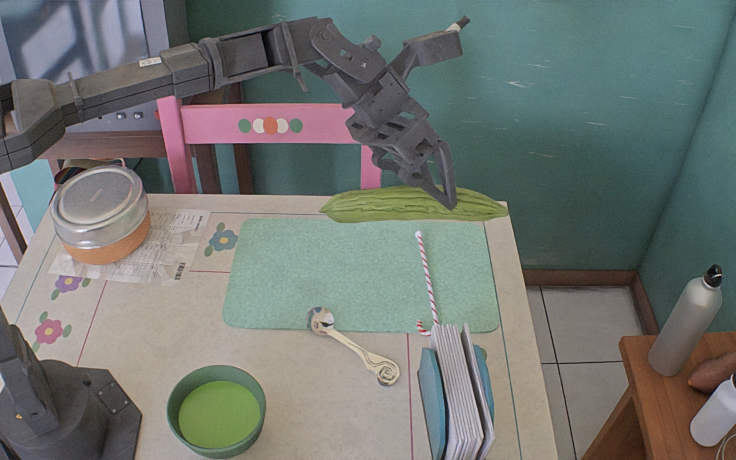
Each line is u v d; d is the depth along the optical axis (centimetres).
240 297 85.0
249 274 88.2
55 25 90.0
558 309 185.3
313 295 85.9
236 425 66.3
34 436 58.0
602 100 145.9
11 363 52.6
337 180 163.5
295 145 155.5
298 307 84.2
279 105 95.8
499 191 166.4
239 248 91.9
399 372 77.0
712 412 96.6
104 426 66.5
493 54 137.9
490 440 62.0
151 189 164.5
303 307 84.3
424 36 59.0
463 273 90.1
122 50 94.5
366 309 84.5
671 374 113.7
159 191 165.1
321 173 161.9
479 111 148.9
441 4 129.4
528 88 144.1
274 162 159.1
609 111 148.1
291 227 95.7
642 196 167.5
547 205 169.9
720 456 100.0
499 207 64.0
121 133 108.8
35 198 165.6
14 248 131.1
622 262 186.3
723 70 134.3
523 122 151.0
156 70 47.0
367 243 93.8
